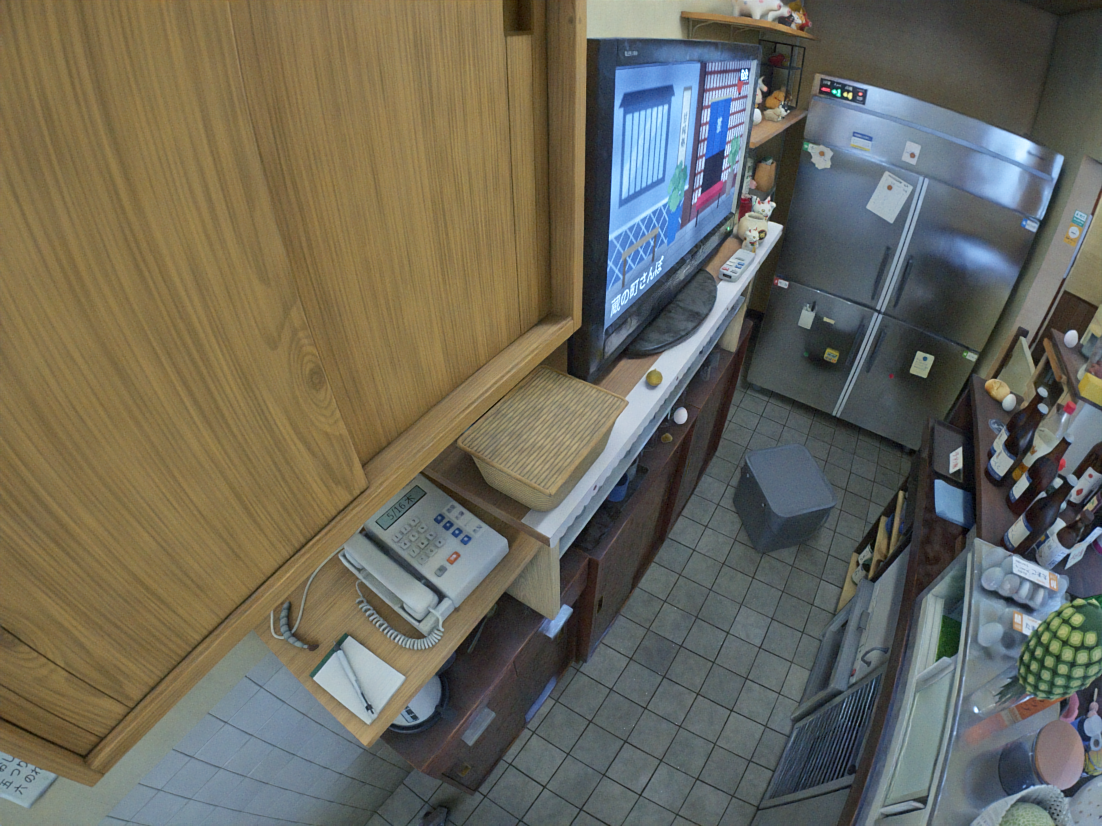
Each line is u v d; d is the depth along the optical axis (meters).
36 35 0.094
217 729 0.672
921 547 1.157
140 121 0.151
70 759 0.175
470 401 0.455
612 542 1.288
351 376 0.353
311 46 0.220
